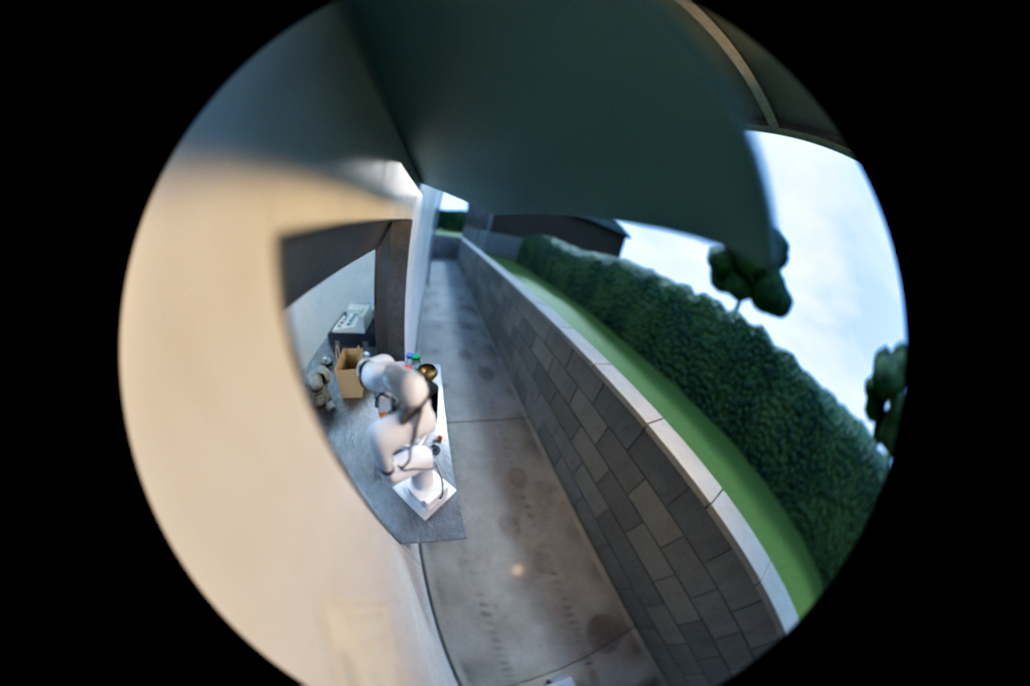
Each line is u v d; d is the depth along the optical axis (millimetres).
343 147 139
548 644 586
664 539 817
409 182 623
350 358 1096
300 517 107
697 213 169
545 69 79
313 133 78
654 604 631
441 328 3965
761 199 75
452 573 1010
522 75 94
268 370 108
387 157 305
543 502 1677
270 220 81
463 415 2375
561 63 68
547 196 438
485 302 4602
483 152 318
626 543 1057
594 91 88
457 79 112
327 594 79
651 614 598
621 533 1124
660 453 1012
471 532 1328
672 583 620
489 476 1811
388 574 292
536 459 2081
